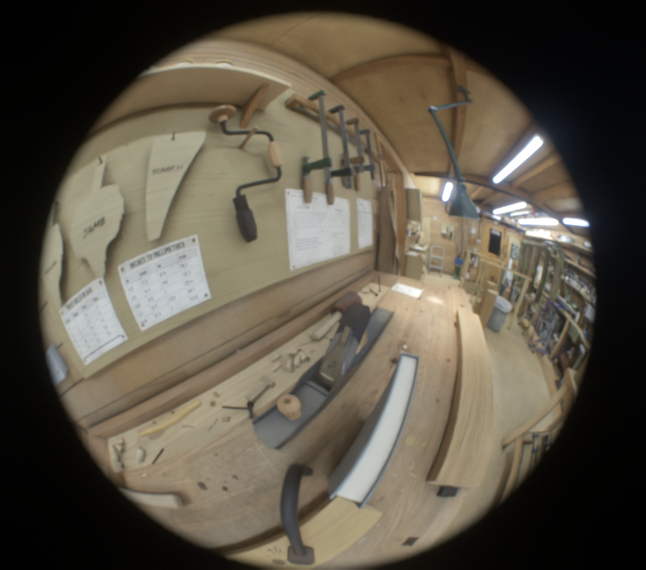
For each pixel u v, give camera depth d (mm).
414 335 409
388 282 865
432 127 490
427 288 707
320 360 319
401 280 824
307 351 450
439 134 541
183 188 182
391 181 2515
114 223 68
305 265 526
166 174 122
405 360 118
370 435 63
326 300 659
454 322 426
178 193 178
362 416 220
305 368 390
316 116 330
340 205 586
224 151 209
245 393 304
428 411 187
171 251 209
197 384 263
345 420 217
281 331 483
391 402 84
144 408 123
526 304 992
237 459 125
